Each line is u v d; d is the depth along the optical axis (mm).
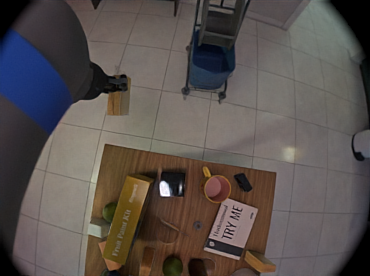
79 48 140
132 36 1561
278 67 1619
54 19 107
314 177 1453
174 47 1567
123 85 333
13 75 80
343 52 1778
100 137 1383
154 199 608
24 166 100
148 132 1417
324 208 1410
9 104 81
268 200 634
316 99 1596
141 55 1531
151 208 602
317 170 1467
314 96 1600
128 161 624
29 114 95
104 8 1610
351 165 1508
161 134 1421
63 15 117
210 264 581
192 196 619
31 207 1239
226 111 1493
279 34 1705
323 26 1825
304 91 1598
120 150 629
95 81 275
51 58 106
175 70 1526
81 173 1324
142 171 622
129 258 566
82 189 1304
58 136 1358
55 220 1242
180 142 1421
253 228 613
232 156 1431
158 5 1652
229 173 642
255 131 1482
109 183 606
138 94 1465
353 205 1437
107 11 1604
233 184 636
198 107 1481
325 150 1508
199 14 1663
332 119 1575
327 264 1317
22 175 100
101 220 569
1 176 81
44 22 98
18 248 1161
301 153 1482
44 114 107
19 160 94
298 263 1309
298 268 1300
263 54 1631
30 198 1251
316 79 1642
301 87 1603
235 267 584
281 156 1462
